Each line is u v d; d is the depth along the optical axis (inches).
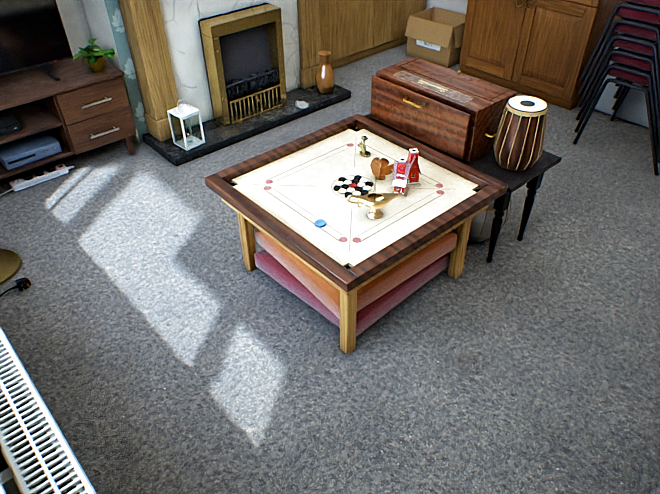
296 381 80.47
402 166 82.76
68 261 102.05
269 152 94.21
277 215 82.12
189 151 128.44
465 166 89.62
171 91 128.39
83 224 110.72
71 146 120.70
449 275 97.31
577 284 95.03
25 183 120.75
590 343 85.02
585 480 68.46
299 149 96.72
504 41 150.11
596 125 138.67
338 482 68.71
